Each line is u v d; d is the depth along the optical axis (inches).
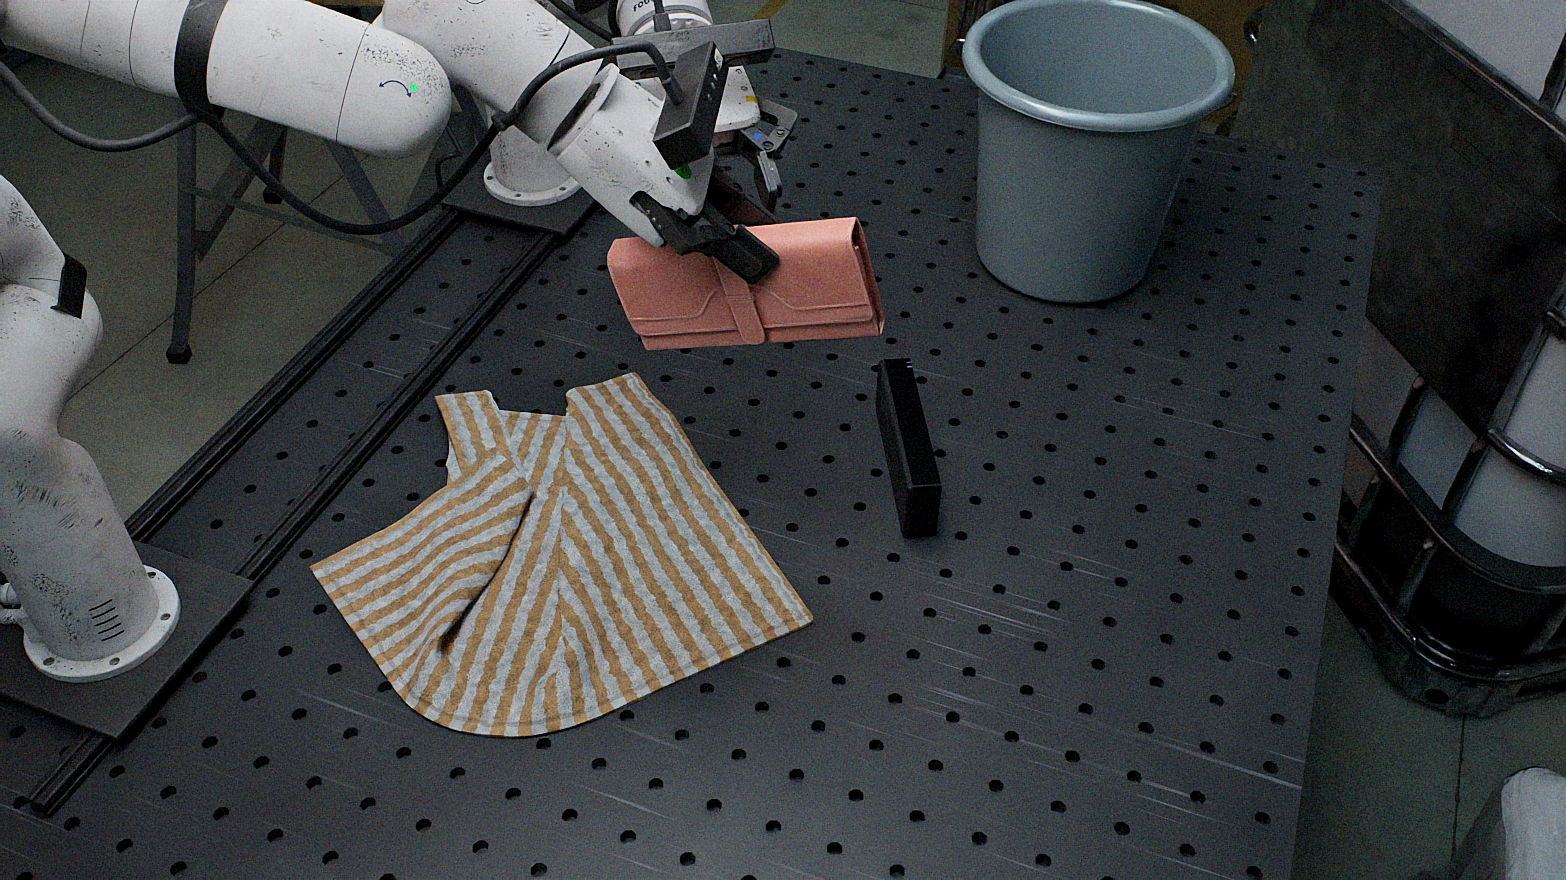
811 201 68.00
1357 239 66.12
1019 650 47.75
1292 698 46.39
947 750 44.74
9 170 131.07
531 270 63.12
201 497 52.72
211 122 32.92
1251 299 62.56
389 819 42.68
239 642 47.65
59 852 41.73
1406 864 79.32
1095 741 45.05
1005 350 59.71
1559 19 67.37
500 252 64.59
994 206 60.40
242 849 41.87
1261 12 93.43
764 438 55.47
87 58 32.12
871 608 49.06
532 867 41.61
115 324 114.21
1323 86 83.79
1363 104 80.42
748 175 69.67
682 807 43.09
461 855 41.80
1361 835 80.66
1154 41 61.04
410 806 43.02
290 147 134.61
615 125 36.05
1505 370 72.86
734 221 39.87
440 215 65.37
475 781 43.70
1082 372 58.68
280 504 52.49
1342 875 78.77
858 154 71.23
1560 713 87.15
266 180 34.49
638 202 36.86
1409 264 78.89
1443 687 85.16
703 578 49.79
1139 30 61.25
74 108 139.58
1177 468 54.46
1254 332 60.80
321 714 45.50
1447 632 86.99
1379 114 79.18
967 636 48.18
